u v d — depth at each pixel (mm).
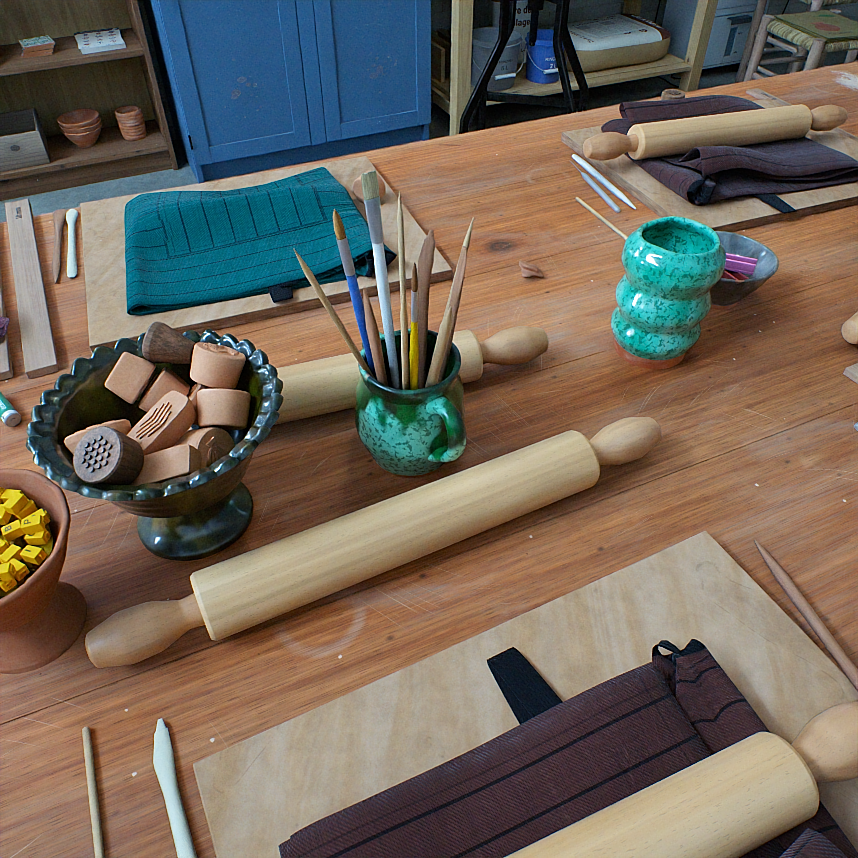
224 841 404
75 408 524
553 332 768
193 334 564
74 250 889
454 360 576
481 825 404
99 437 460
